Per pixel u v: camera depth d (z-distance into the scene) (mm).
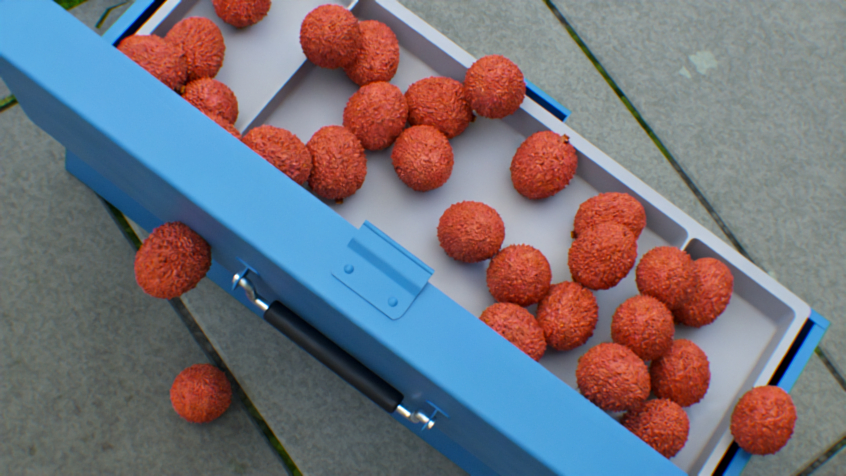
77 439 1104
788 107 1337
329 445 1141
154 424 1120
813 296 1273
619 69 1314
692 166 1294
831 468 1219
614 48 1320
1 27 839
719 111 1320
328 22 1029
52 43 839
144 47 1009
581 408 823
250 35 1098
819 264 1286
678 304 1033
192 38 1042
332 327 902
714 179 1294
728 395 1074
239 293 1152
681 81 1323
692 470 1039
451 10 1300
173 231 934
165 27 1071
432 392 859
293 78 1070
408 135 1055
